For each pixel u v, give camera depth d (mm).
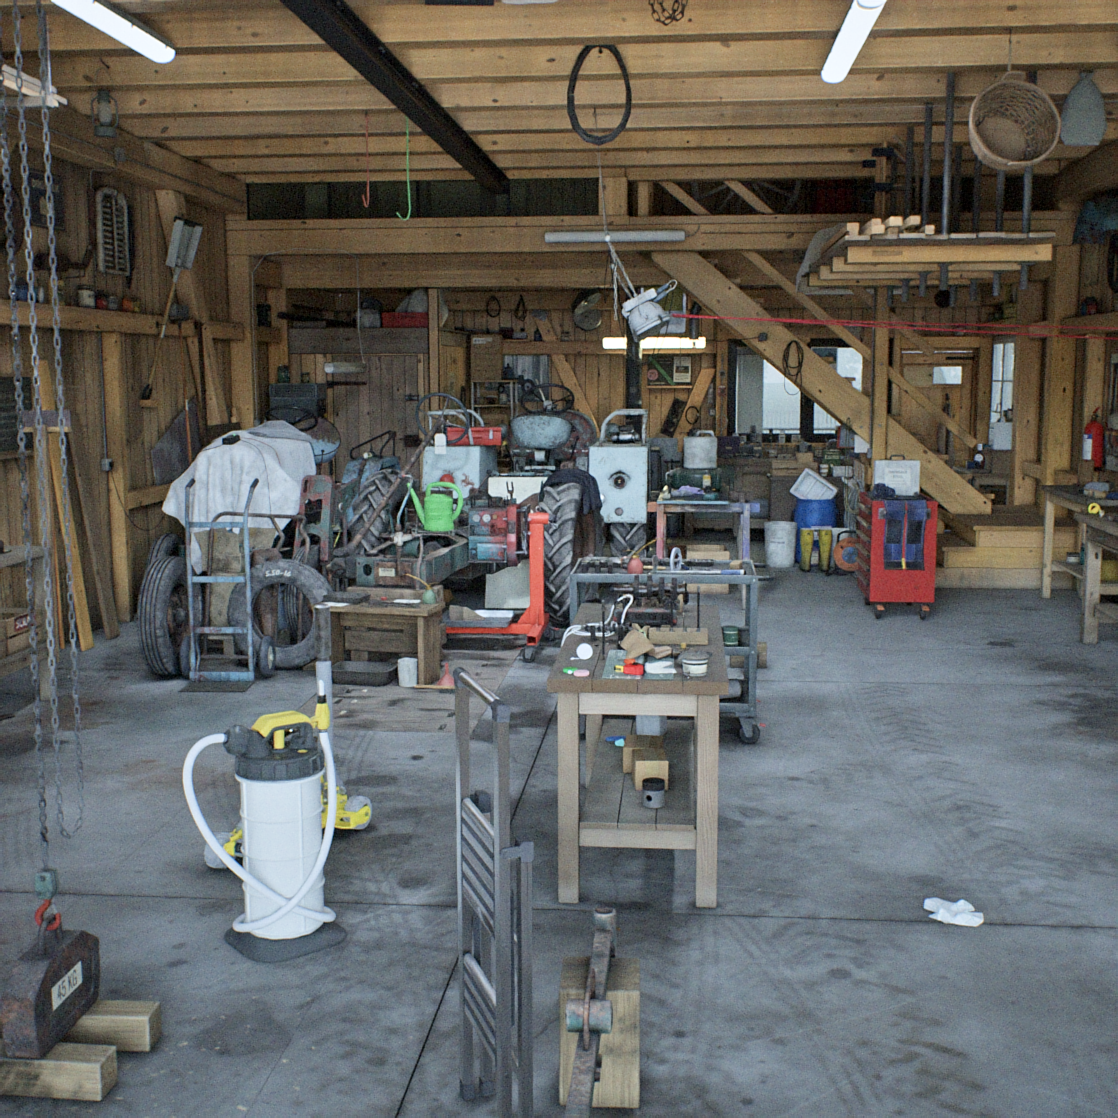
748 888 4833
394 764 6374
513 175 12055
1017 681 8025
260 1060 3637
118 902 4725
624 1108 3395
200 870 5026
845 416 12287
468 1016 3351
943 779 6111
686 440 11235
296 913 4289
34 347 3325
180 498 9499
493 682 8051
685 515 15017
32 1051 3429
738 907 4663
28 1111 3390
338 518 9220
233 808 5739
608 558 7126
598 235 11972
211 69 8004
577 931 4467
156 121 9829
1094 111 8261
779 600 10878
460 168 11443
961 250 8160
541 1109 3391
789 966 4200
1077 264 11728
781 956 4272
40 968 3464
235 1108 3401
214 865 5002
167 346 11001
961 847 5241
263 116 9754
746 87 8585
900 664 8500
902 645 9085
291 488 9458
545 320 15456
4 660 7076
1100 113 8268
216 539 8755
